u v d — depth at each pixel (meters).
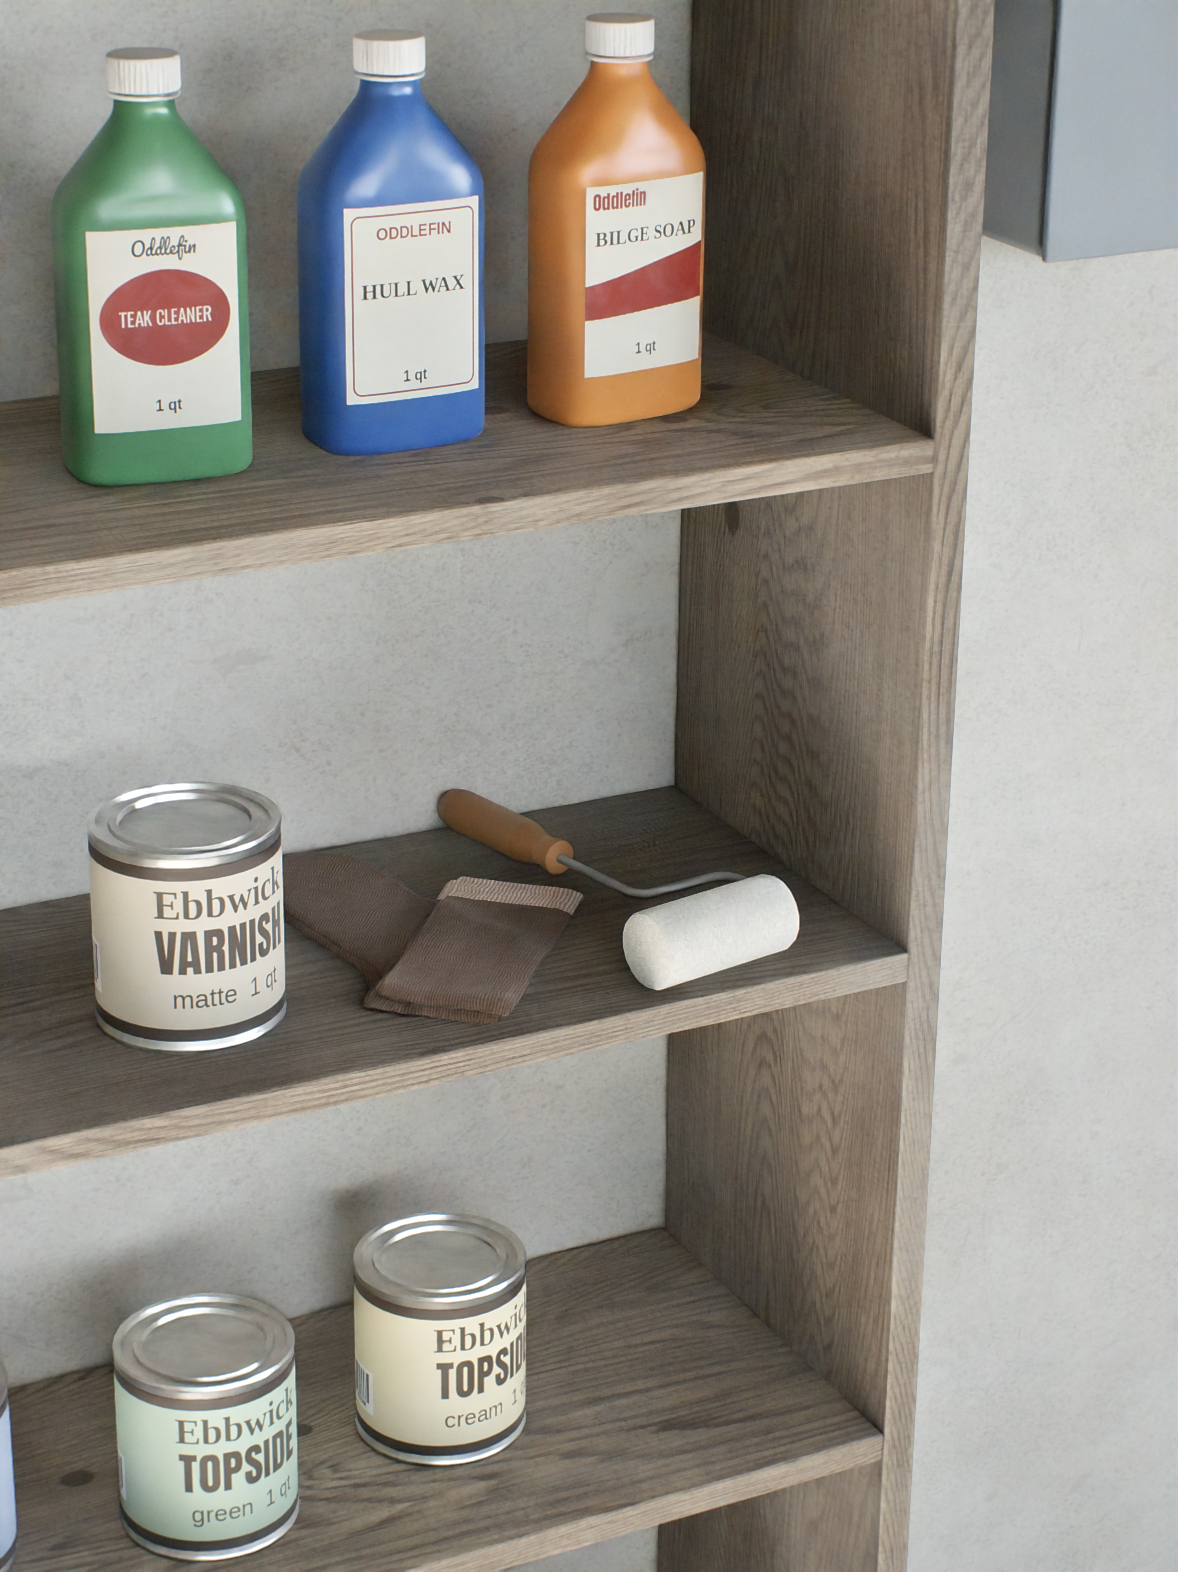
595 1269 2.350
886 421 1.945
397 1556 2.034
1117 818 2.480
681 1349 2.254
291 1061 1.890
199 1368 2.007
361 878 2.110
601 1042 1.951
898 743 2.005
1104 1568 2.754
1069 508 2.360
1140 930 2.529
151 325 1.779
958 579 1.954
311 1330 2.271
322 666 2.130
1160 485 2.391
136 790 1.936
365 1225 2.295
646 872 2.140
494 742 2.209
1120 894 2.507
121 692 2.072
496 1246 2.139
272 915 1.901
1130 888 2.510
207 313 1.788
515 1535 2.055
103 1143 1.820
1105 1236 2.623
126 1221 2.206
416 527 1.778
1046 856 2.461
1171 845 2.514
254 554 1.740
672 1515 2.104
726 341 2.108
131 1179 2.197
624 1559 2.509
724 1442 2.152
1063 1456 2.687
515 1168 2.337
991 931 2.462
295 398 1.976
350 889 2.094
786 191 2.016
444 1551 2.039
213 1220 2.237
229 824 1.901
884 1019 2.075
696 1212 2.357
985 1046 2.498
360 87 1.820
